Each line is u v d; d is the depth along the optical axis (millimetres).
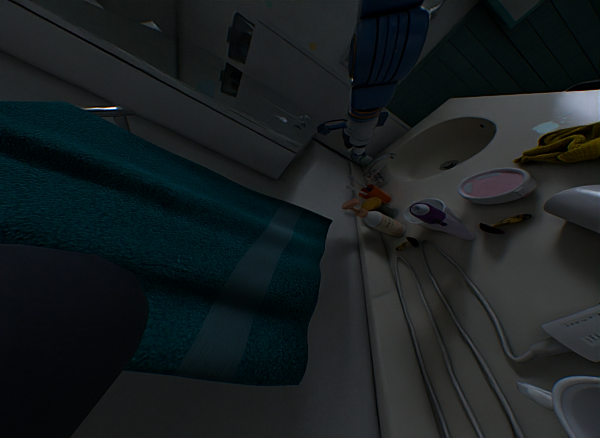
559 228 223
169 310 117
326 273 308
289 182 484
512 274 231
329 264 328
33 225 108
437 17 786
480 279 254
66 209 123
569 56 810
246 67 759
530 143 322
